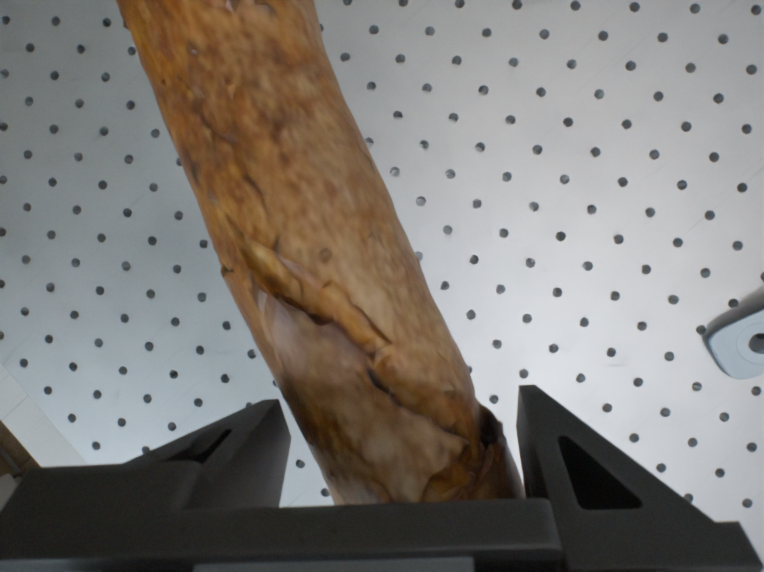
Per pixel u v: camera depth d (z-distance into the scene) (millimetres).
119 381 343
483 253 322
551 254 319
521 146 318
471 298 324
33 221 343
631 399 319
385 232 124
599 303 318
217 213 126
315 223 116
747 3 305
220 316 336
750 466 315
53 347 346
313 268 114
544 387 323
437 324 127
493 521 71
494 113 318
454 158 321
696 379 316
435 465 113
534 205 328
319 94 126
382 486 114
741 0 305
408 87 322
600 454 106
